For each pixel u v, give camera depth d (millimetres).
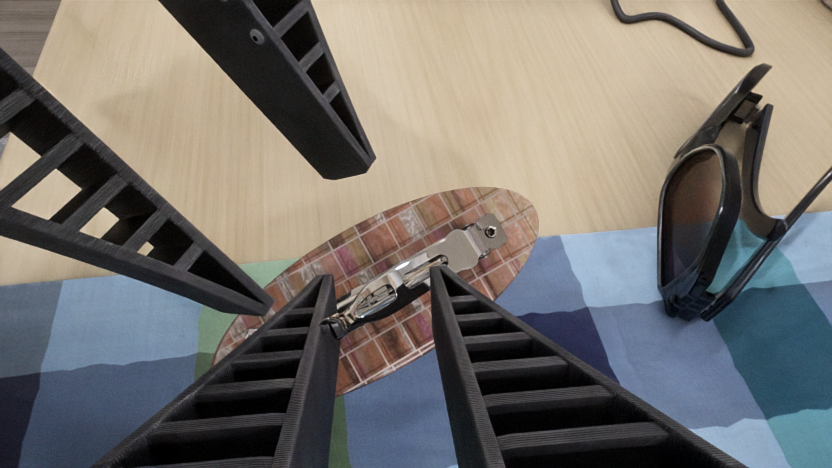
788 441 176
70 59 257
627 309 200
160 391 168
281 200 218
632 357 189
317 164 137
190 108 245
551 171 241
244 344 92
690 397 182
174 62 263
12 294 182
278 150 234
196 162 226
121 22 278
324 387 95
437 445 165
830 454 174
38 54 1380
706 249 180
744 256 220
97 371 169
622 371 185
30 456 154
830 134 274
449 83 272
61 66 254
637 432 64
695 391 183
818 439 177
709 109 278
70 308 181
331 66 120
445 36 296
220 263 98
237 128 240
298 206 217
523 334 90
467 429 74
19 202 206
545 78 281
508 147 248
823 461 173
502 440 65
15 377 166
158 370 171
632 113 270
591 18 320
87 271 191
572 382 80
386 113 254
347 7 304
